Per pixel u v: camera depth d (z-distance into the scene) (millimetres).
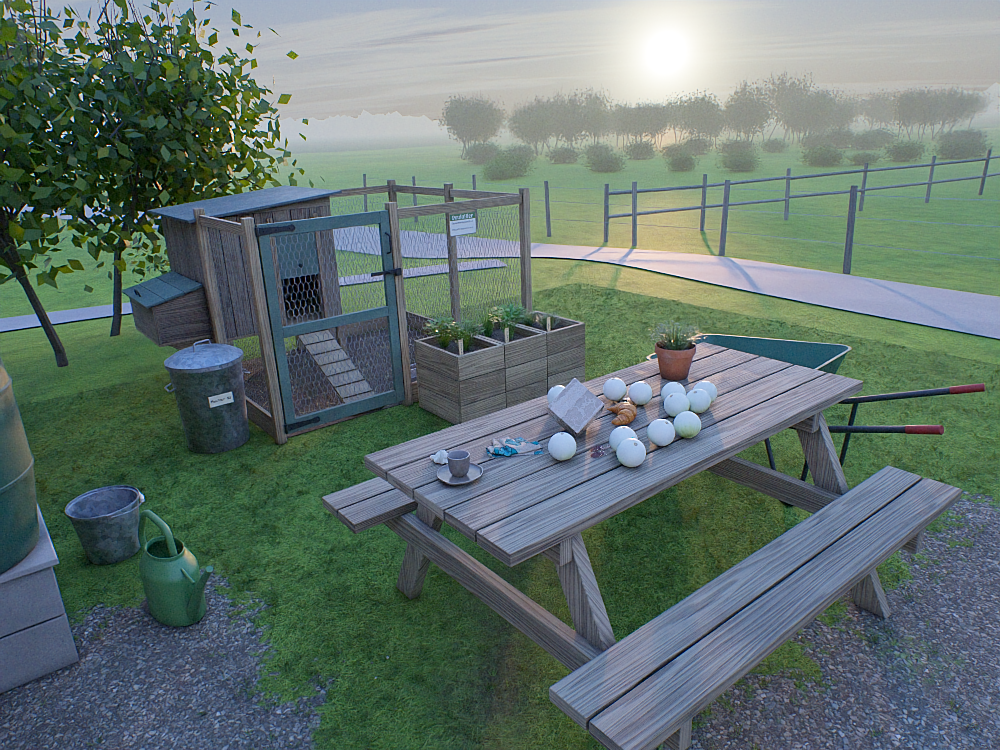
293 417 4128
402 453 2199
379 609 2669
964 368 4882
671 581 2761
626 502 1898
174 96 5937
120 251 6958
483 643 2471
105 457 4048
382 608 2673
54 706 2271
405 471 2084
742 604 1920
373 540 3120
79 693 2321
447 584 2798
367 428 4297
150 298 4570
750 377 2720
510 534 1741
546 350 4518
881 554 2114
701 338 3932
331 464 3826
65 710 2254
